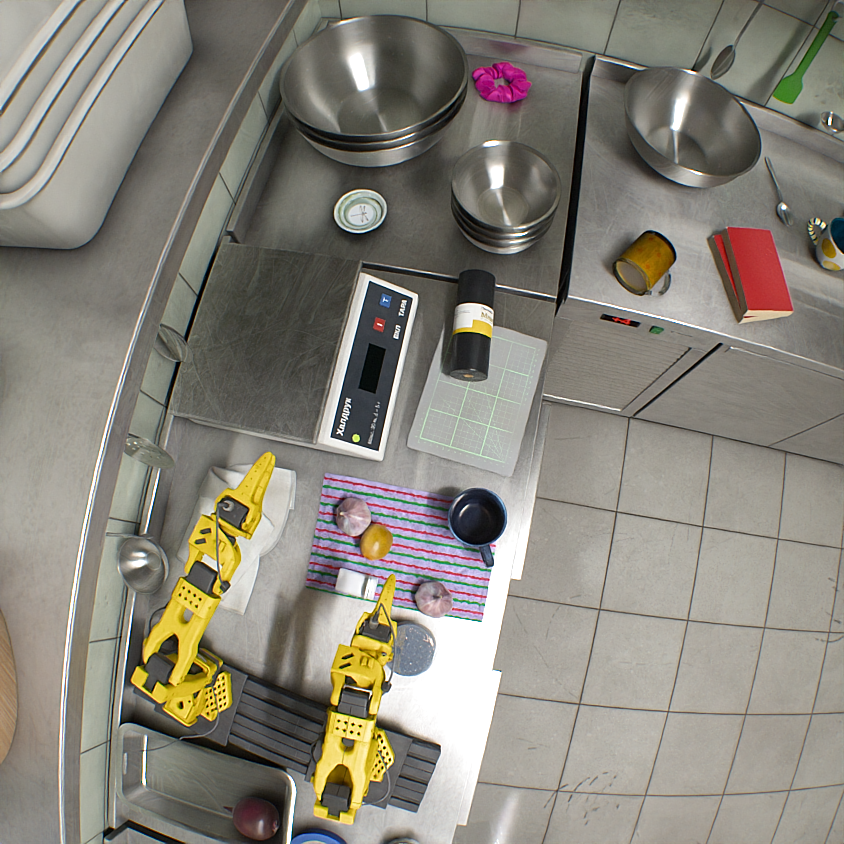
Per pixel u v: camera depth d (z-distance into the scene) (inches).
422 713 35.78
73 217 12.84
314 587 37.23
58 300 14.07
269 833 31.34
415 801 33.23
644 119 44.56
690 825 62.98
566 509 72.05
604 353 53.19
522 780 64.88
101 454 13.25
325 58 40.74
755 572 70.45
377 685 25.63
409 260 42.16
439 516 38.30
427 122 37.19
